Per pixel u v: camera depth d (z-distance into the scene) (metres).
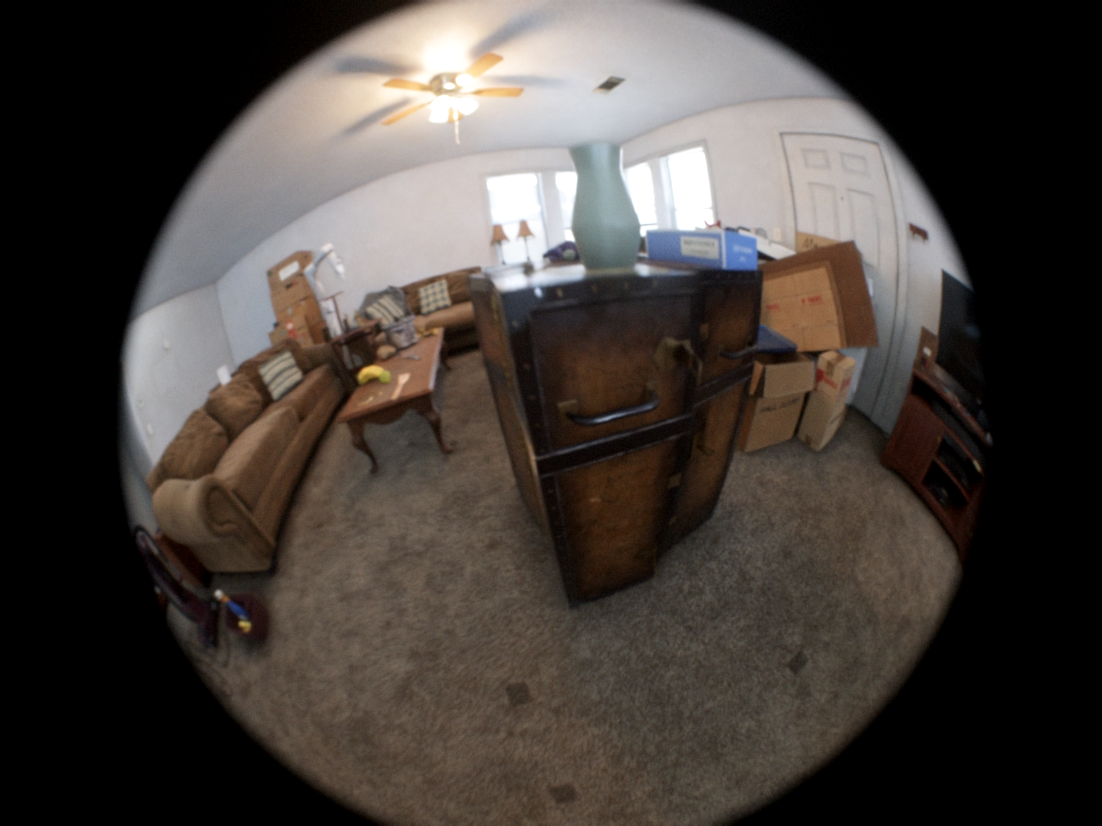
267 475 0.981
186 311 0.973
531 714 0.480
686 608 0.698
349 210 2.251
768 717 0.281
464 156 2.418
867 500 0.723
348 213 2.268
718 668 0.497
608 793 0.221
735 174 1.484
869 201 0.484
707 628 0.617
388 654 0.611
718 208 1.896
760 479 1.046
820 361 0.946
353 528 1.084
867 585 0.438
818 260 0.922
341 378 2.245
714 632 0.599
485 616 0.763
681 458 0.512
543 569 0.901
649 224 2.963
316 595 0.754
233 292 1.839
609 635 0.679
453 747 0.364
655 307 0.350
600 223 0.329
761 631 0.541
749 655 0.492
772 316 1.350
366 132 1.058
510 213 3.059
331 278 2.614
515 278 0.429
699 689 0.462
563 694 0.530
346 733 0.286
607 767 0.306
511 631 0.716
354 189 2.116
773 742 0.189
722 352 0.507
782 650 0.452
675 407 0.446
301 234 2.085
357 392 1.428
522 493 1.079
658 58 0.580
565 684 0.558
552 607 0.781
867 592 0.416
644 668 0.564
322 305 1.805
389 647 0.634
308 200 1.685
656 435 0.461
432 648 0.657
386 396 1.293
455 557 0.964
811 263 0.976
